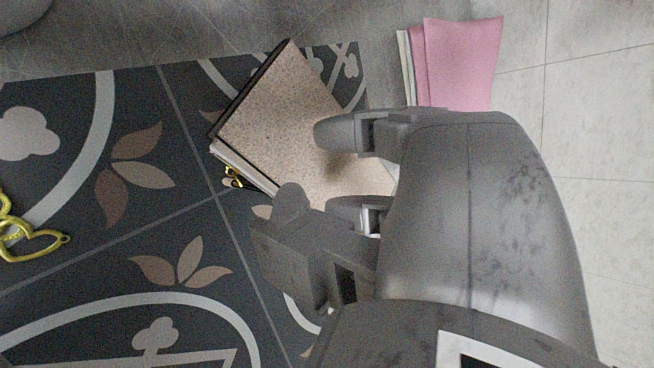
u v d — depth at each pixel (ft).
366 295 0.219
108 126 0.426
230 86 0.556
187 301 0.537
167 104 0.480
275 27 0.626
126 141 0.444
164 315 0.510
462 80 1.291
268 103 0.549
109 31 0.423
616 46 1.145
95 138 0.416
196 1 0.505
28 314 0.384
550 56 1.308
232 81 0.558
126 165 0.447
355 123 0.459
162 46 0.474
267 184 0.591
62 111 0.389
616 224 1.393
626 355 1.616
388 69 0.954
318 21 0.713
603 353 1.708
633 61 1.128
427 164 0.208
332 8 0.743
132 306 0.472
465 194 0.174
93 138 0.415
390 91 0.976
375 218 0.565
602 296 1.578
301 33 0.679
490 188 0.170
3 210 0.355
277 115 0.567
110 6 0.421
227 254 0.587
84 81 0.402
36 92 0.369
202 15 0.515
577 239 1.549
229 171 0.572
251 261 0.630
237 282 0.610
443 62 1.104
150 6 0.457
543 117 1.428
